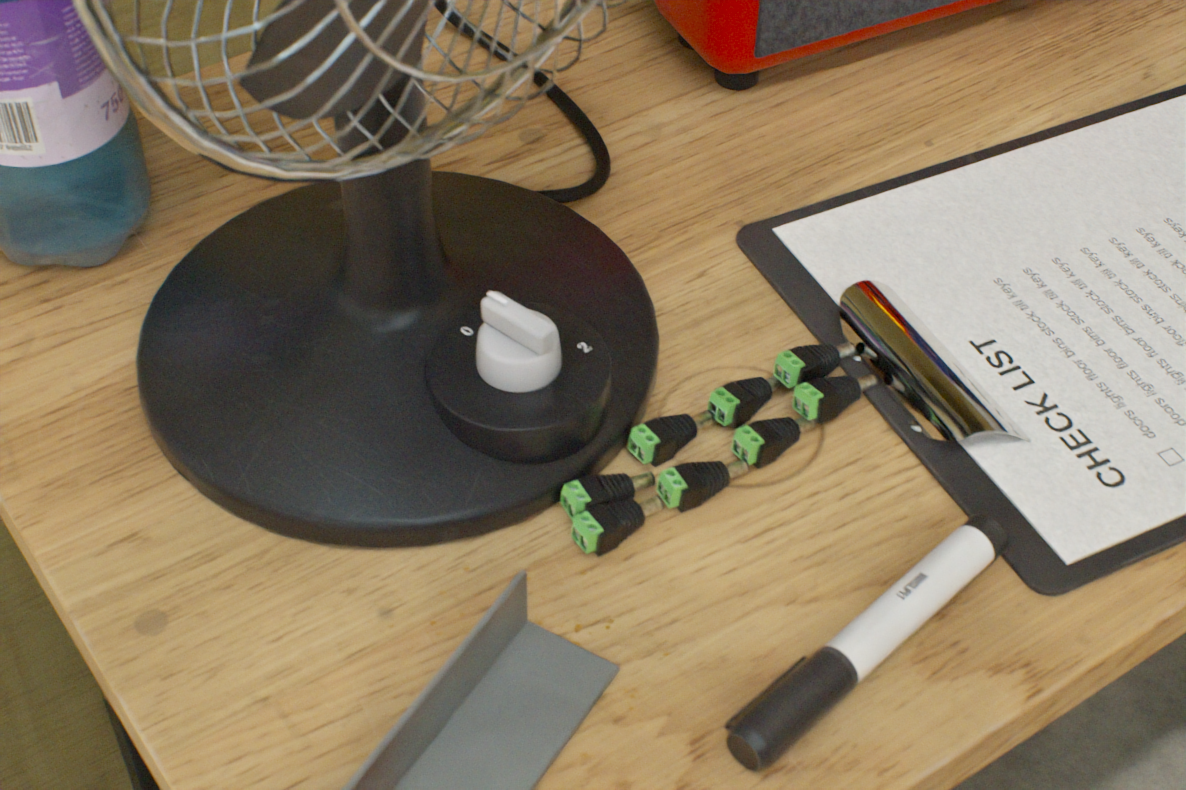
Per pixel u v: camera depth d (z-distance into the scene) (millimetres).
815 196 774
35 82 655
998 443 662
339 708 577
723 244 749
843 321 702
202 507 638
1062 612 611
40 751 1144
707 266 739
